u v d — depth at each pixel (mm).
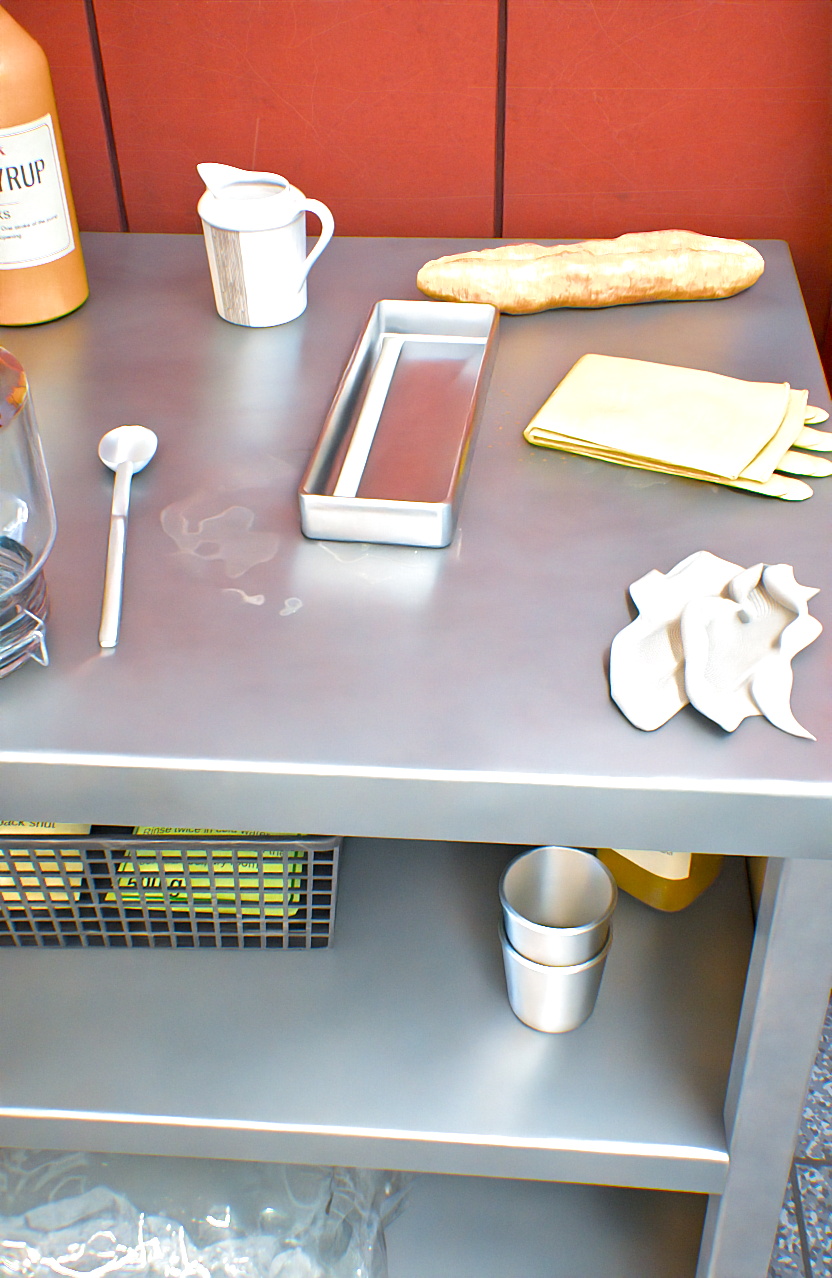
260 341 988
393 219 1137
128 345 987
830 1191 1312
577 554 781
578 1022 918
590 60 1053
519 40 1049
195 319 1016
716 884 1016
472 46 1054
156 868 1007
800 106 1061
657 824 655
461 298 995
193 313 1024
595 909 909
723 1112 874
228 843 894
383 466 851
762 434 841
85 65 1086
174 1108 885
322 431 831
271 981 958
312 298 1039
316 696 693
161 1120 880
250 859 909
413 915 999
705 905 1001
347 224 1143
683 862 959
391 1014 935
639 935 981
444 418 894
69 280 1009
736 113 1068
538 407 908
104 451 858
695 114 1070
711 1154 854
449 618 739
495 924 991
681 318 999
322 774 655
